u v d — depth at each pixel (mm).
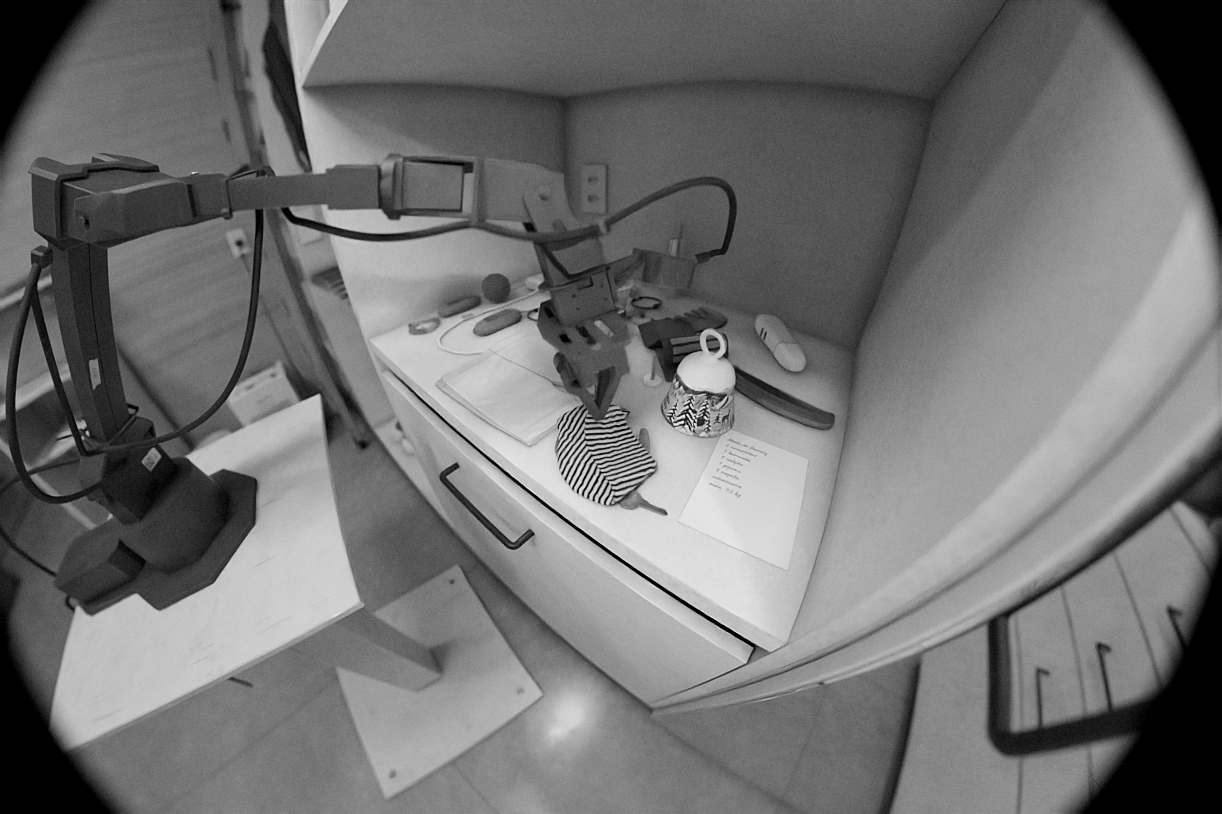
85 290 104
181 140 653
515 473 348
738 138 502
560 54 371
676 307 677
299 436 412
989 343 105
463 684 750
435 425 497
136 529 173
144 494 193
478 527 691
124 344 731
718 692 320
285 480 345
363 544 1102
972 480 89
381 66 315
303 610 224
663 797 530
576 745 645
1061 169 58
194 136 685
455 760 585
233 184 125
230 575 231
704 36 286
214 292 1002
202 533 237
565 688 772
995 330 101
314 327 1462
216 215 142
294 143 704
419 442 665
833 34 213
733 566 245
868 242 452
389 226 518
